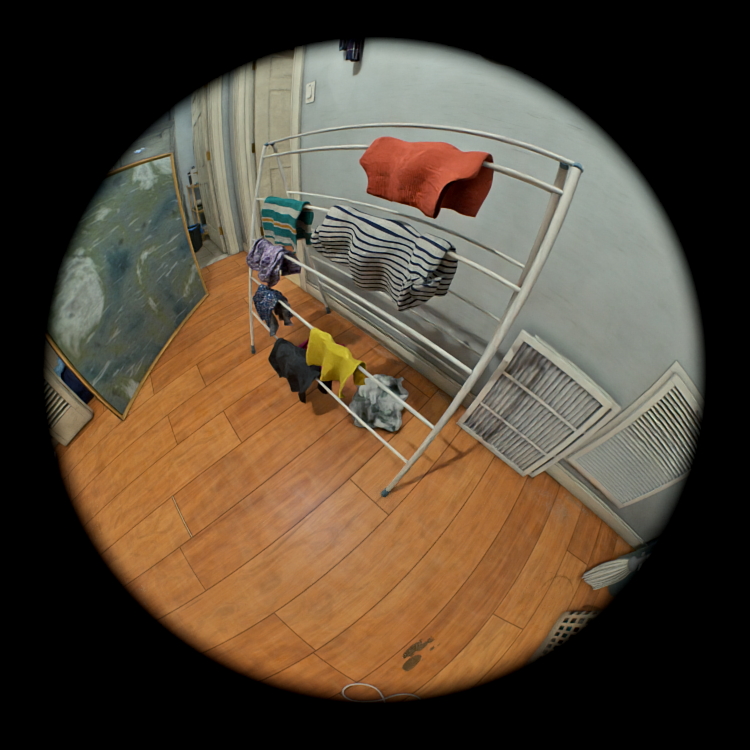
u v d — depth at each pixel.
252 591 0.464
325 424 0.904
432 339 0.956
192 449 0.747
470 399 0.956
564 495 0.729
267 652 0.312
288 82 0.772
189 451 0.739
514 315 0.301
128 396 0.777
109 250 0.497
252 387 0.976
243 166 1.197
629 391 0.419
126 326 0.729
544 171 0.329
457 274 0.708
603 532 0.572
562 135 0.228
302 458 0.805
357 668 0.317
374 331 1.189
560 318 0.525
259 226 1.698
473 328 0.780
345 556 0.598
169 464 0.681
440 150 0.246
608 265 0.343
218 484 0.685
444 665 0.317
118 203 0.432
